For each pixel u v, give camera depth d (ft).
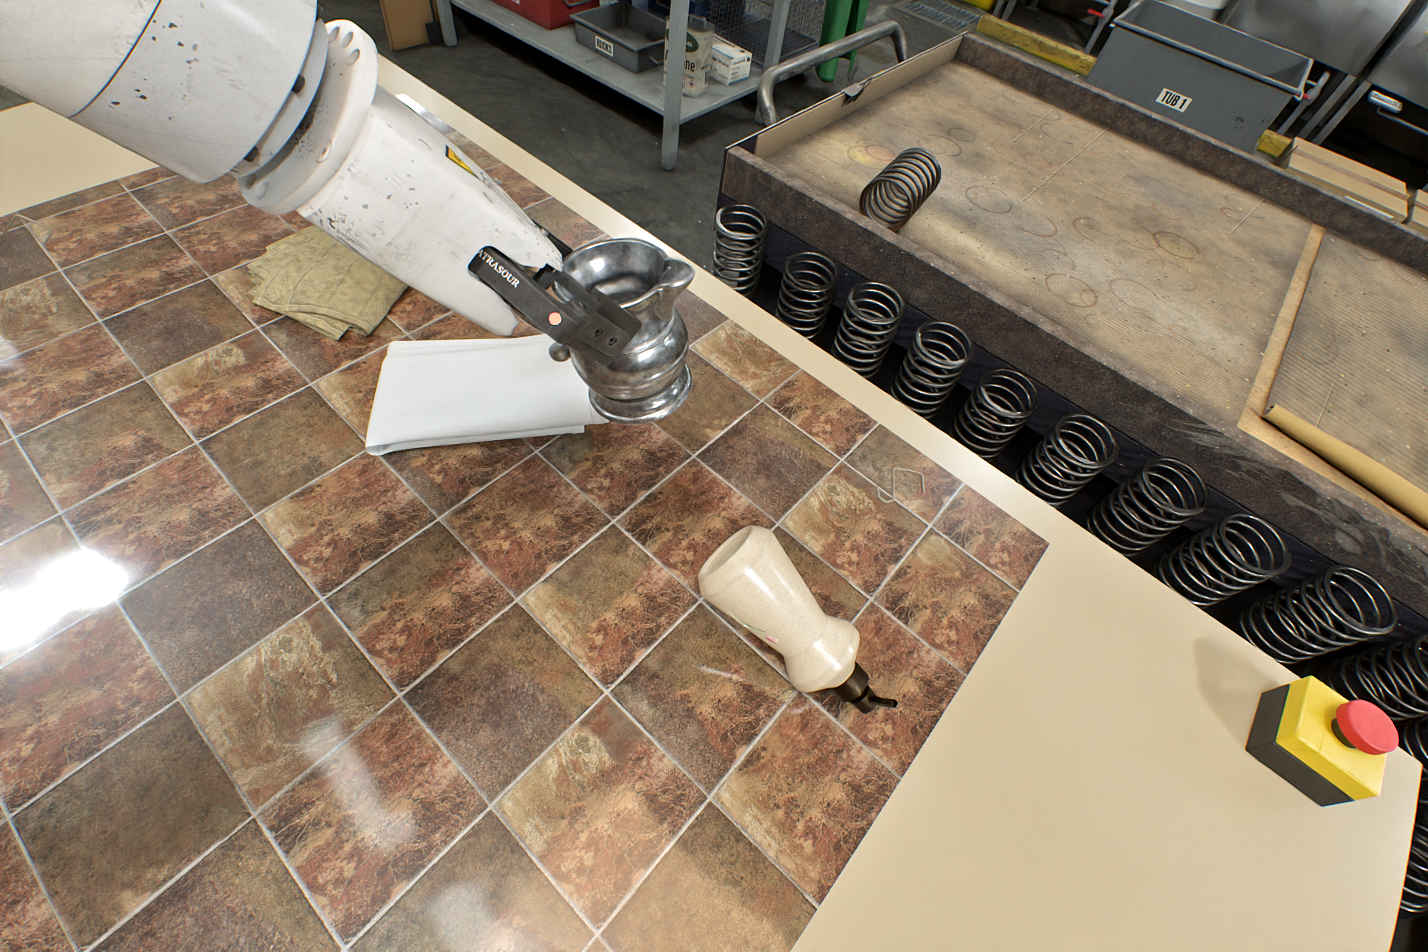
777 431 2.242
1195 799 1.672
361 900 1.333
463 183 0.772
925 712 1.721
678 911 1.392
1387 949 1.501
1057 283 3.103
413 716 1.558
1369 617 2.420
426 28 9.166
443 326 2.342
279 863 1.352
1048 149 3.970
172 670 1.548
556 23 8.649
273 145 0.666
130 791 1.392
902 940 1.412
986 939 1.432
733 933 1.380
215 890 1.311
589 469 2.051
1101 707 1.792
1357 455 2.524
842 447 2.235
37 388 1.972
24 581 1.625
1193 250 3.465
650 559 1.891
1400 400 2.907
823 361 2.485
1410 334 3.256
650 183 7.868
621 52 8.098
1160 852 1.584
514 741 1.554
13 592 1.606
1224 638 1.974
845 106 3.791
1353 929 1.525
